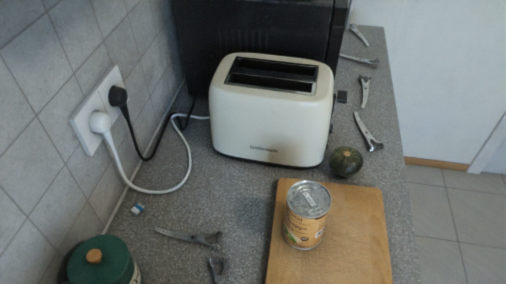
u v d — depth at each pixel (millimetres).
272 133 721
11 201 447
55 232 541
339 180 770
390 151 826
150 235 683
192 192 753
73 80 539
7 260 451
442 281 1526
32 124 467
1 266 442
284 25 762
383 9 1407
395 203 726
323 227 605
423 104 1696
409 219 699
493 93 1580
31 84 456
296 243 626
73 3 516
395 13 1409
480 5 1325
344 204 703
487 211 1767
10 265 457
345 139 855
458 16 1370
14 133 438
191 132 879
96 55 590
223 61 753
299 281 597
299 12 734
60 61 505
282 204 705
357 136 862
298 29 762
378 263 616
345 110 929
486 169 1922
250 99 677
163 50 860
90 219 635
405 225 690
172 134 875
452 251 1622
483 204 1797
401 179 769
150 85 814
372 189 727
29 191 476
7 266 452
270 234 681
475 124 1721
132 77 724
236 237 678
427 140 1852
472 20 1370
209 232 686
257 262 642
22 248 475
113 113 650
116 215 715
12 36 416
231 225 696
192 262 644
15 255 464
